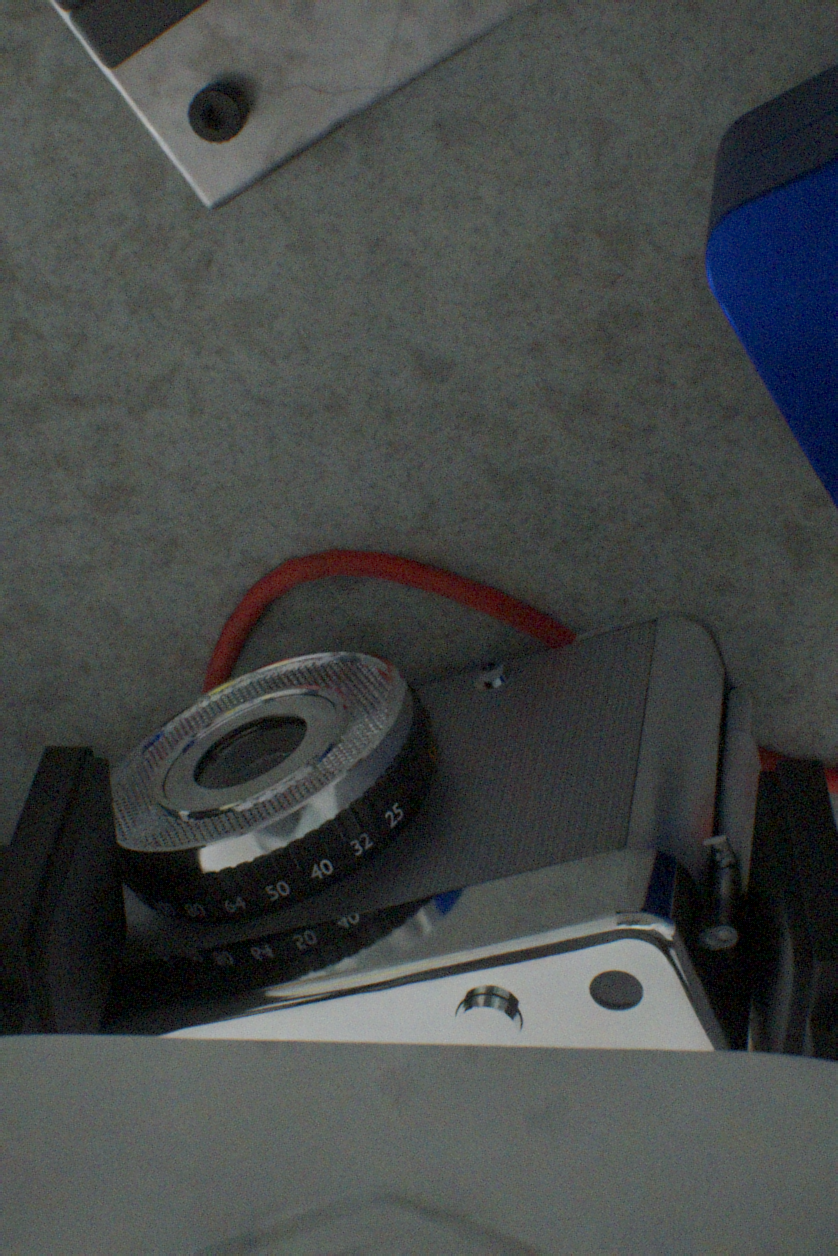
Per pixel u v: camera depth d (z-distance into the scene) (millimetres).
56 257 253
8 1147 159
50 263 254
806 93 218
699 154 233
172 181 245
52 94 241
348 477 263
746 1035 224
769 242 197
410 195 241
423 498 263
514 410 254
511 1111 162
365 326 251
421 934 221
